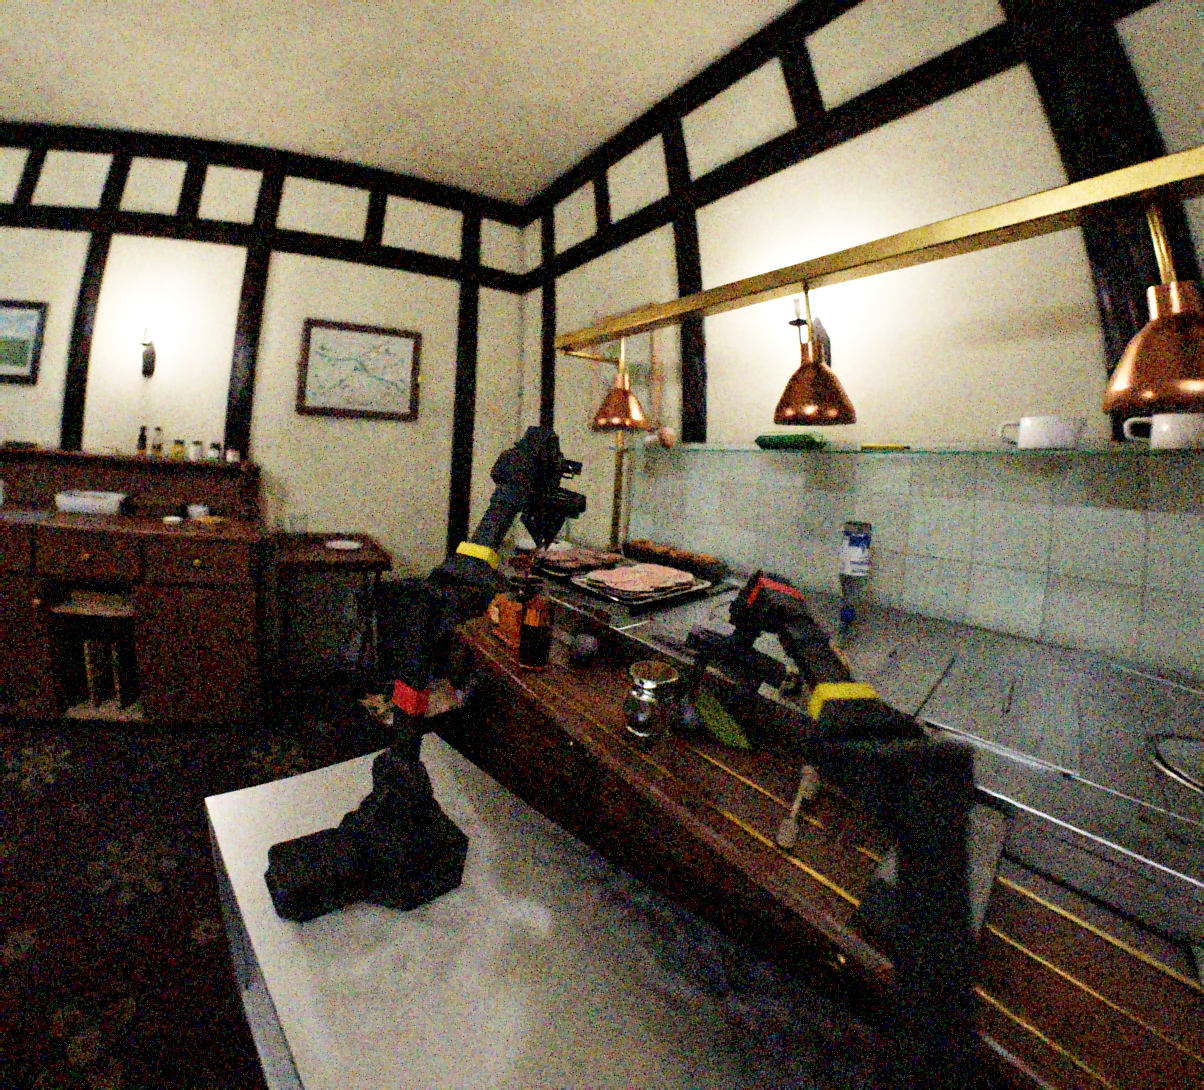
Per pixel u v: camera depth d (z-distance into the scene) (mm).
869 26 795
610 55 1396
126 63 1379
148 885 755
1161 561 353
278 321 2128
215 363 2005
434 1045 241
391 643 1925
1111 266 428
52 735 1212
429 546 2377
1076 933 144
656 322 1172
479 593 561
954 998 107
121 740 1308
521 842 529
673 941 336
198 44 1350
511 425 2598
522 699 1136
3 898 590
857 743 224
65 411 1710
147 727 1395
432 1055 232
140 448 1748
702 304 1005
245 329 2055
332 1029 249
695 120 1449
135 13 1147
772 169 1158
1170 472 355
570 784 892
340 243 2248
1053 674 398
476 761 1329
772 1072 186
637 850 666
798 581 1047
